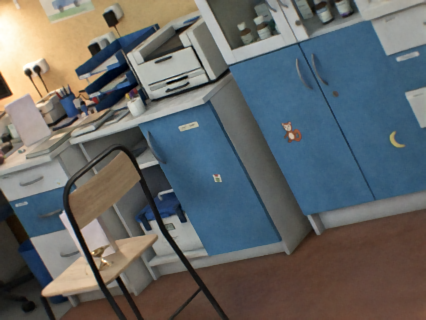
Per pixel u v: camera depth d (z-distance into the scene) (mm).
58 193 5314
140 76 5082
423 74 4213
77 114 5689
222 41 4762
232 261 5215
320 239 4963
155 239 4447
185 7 5358
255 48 4696
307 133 4766
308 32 4552
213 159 4911
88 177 5322
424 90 4242
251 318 4581
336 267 4629
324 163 4794
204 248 5258
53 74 5979
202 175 4985
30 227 5524
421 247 4423
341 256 4702
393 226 4722
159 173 5614
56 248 5502
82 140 5218
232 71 4808
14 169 5332
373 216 4879
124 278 5363
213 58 4890
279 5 4545
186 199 5098
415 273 4253
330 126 4692
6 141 5852
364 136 4632
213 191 4997
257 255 5122
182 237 5310
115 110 5310
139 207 5475
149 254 5462
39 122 5554
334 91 4601
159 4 5425
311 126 4739
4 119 5977
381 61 4432
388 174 4661
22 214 5509
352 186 4778
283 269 4864
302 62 4614
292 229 5014
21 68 6074
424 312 3960
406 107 4472
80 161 5306
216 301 4539
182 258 4494
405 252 4451
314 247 4916
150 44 5080
